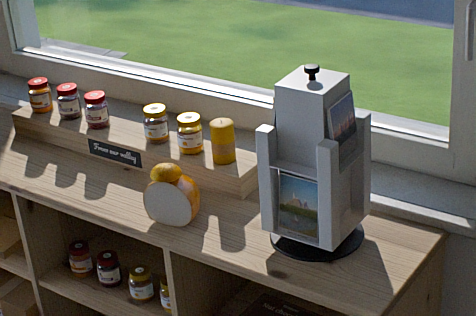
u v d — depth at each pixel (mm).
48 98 2571
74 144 2481
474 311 2029
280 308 2184
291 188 1866
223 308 2324
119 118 2495
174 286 2114
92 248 2657
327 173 1754
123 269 2539
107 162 2410
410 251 1876
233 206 2129
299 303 2305
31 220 2464
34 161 2466
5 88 2925
